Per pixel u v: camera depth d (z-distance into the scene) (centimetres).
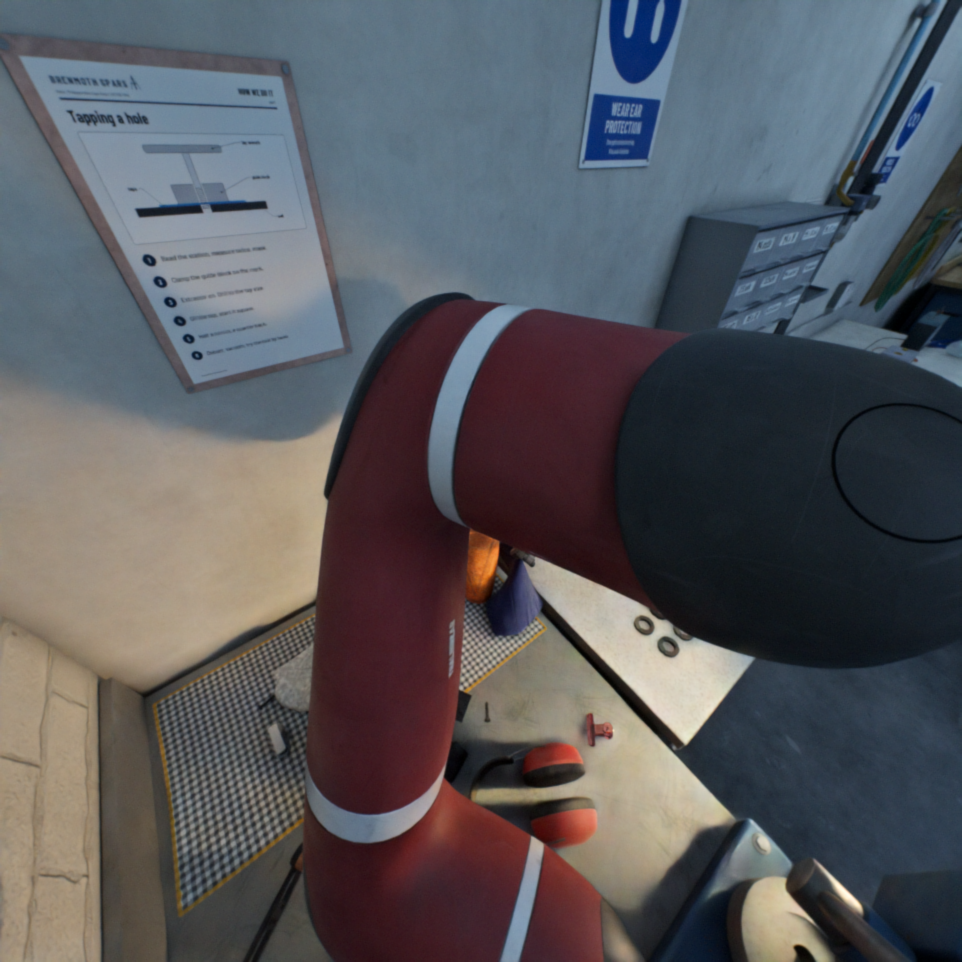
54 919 40.9
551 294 82.1
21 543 50.0
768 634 10.5
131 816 55.3
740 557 9.7
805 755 143.2
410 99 49.2
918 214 213.6
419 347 15.1
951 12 116.6
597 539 12.2
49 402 44.4
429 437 14.4
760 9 74.5
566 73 59.1
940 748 145.4
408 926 26.7
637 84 67.0
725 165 93.4
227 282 47.9
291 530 74.8
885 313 314.0
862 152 133.3
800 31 84.1
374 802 24.2
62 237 38.4
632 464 10.8
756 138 94.9
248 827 59.4
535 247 73.1
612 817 60.9
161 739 67.9
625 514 11.0
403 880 27.6
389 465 15.6
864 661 10.3
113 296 42.8
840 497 8.7
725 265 93.3
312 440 67.0
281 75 41.2
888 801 133.5
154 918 50.6
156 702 72.3
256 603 79.5
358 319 60.5
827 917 30.3
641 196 82.3
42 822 44.7
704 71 74.5
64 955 40.2
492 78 53.5
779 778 137.9
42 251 38.2
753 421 9.6
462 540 23.2
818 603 9.3
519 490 13.1
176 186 41.0
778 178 110.5
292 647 80.3
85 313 42.2
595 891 30.7
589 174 71.5
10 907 37.6
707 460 9.9
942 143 176.6
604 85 63.5
